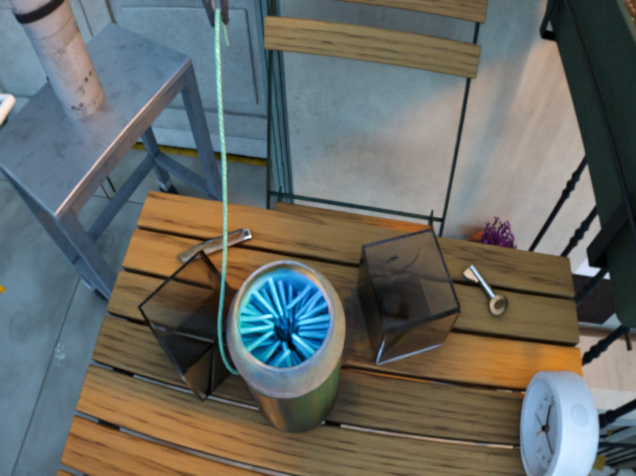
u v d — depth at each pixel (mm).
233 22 1146
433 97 912
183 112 1433
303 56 891
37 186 706
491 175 1054
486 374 430
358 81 917
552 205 1091
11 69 1380
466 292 475
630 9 425
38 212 916
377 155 1076
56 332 1195
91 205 1421
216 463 387
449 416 410
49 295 1253
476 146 993
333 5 791
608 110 418
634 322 360
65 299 1249
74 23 685
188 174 1223
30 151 748
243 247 509
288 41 738
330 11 801
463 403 416
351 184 1175
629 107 374
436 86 889
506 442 397
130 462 382
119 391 416
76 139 760
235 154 1514
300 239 506
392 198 1189
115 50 887
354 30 714
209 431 401
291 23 723
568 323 455
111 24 938
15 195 1443
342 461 390
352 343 447
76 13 1164
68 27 668
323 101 975
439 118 952
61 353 1164
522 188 1067
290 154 1132
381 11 783
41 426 1057
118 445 389
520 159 995
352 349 444
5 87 1469
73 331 1199
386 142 1037
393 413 412
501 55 801
